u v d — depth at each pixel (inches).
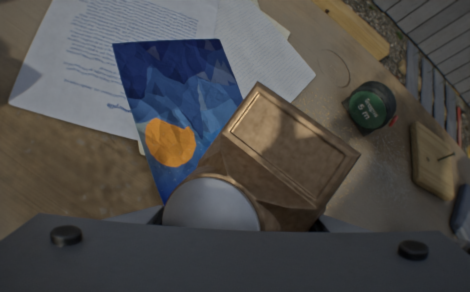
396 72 91.06
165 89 15.88
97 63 14.67
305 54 22.03
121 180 13.68
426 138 24.66
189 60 17.12
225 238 2.63
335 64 23.31
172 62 16.57
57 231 2.33
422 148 23.86
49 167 12.39
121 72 15.06
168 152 14.95
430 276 2.03
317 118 20.47
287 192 4.13
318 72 22.04
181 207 4.08
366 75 24.85
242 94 18.06
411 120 26.11
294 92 20.09
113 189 13.39
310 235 2.73
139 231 2.65
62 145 12.92
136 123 14.47
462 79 102.23
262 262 2.28
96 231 2.57
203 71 17.30
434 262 2.21
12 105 12.33
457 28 90.03
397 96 26.19
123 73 15.10
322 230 4.40
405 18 95.64
